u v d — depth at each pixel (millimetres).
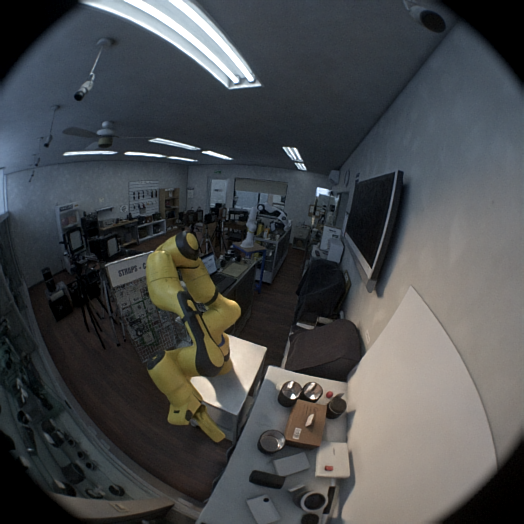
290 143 2333
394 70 346
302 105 1061
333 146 2028
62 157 1573
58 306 1547
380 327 656
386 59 301
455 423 100
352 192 1889
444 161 312
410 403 264
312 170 4880
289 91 873
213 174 6211
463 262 254
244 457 366
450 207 313
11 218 1007
